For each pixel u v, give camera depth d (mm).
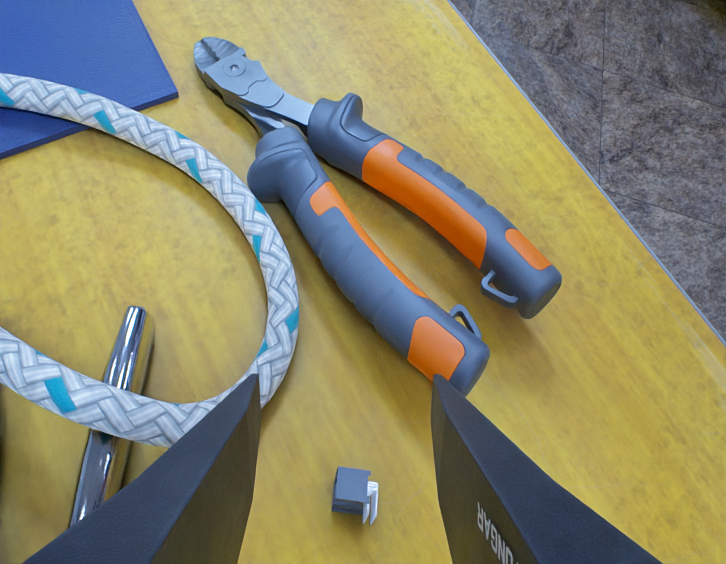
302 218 232
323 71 296
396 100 293
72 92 250
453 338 203
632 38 1812
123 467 191
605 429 227
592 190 282
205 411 192
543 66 1703
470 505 97
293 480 204
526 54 1718
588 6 1858
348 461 209
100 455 180
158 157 260
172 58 287
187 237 243
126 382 192
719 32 1879
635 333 248
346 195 263
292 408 216
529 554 75
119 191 249
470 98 300
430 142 283
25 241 233
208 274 236
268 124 262
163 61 286
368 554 196
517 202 273
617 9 1869
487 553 90
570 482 216
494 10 1792
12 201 241
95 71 273
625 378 238
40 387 174
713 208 1532
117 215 244
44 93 249
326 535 197
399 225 259
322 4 319
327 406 218
